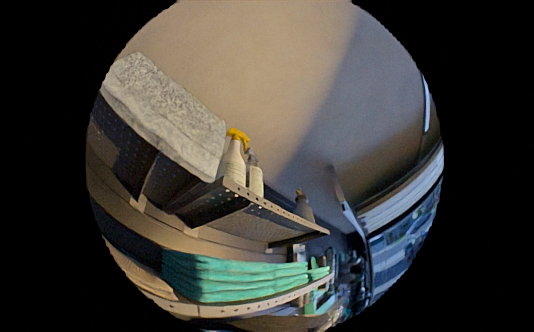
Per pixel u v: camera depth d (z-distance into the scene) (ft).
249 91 1.737
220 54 1.333
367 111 1.898
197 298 0.351
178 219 1.328
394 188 2.611
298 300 1.561
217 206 1.161
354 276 3.810
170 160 0.751
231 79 1.597
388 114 1.878
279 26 1.099
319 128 2.183
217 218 1.176
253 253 1.923
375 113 1.905
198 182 0.814
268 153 2.538
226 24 1.037
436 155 1.551
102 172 0.673
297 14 0.948
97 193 0.529
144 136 0.482
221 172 1.269
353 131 2.213
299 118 2.054
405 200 3.601
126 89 0.374
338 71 1.486
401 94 1.500
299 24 1.059
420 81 1.033
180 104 0.692
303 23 1.042
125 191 0.901
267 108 1.930
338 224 6.245
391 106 1.743
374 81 1.484
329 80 1.601
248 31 1.142
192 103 0.792
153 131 0.487
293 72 1.555
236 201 1.094
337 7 0.721
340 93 1.727
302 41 1.236
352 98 1.763
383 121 2.006
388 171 3.223
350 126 2.139
